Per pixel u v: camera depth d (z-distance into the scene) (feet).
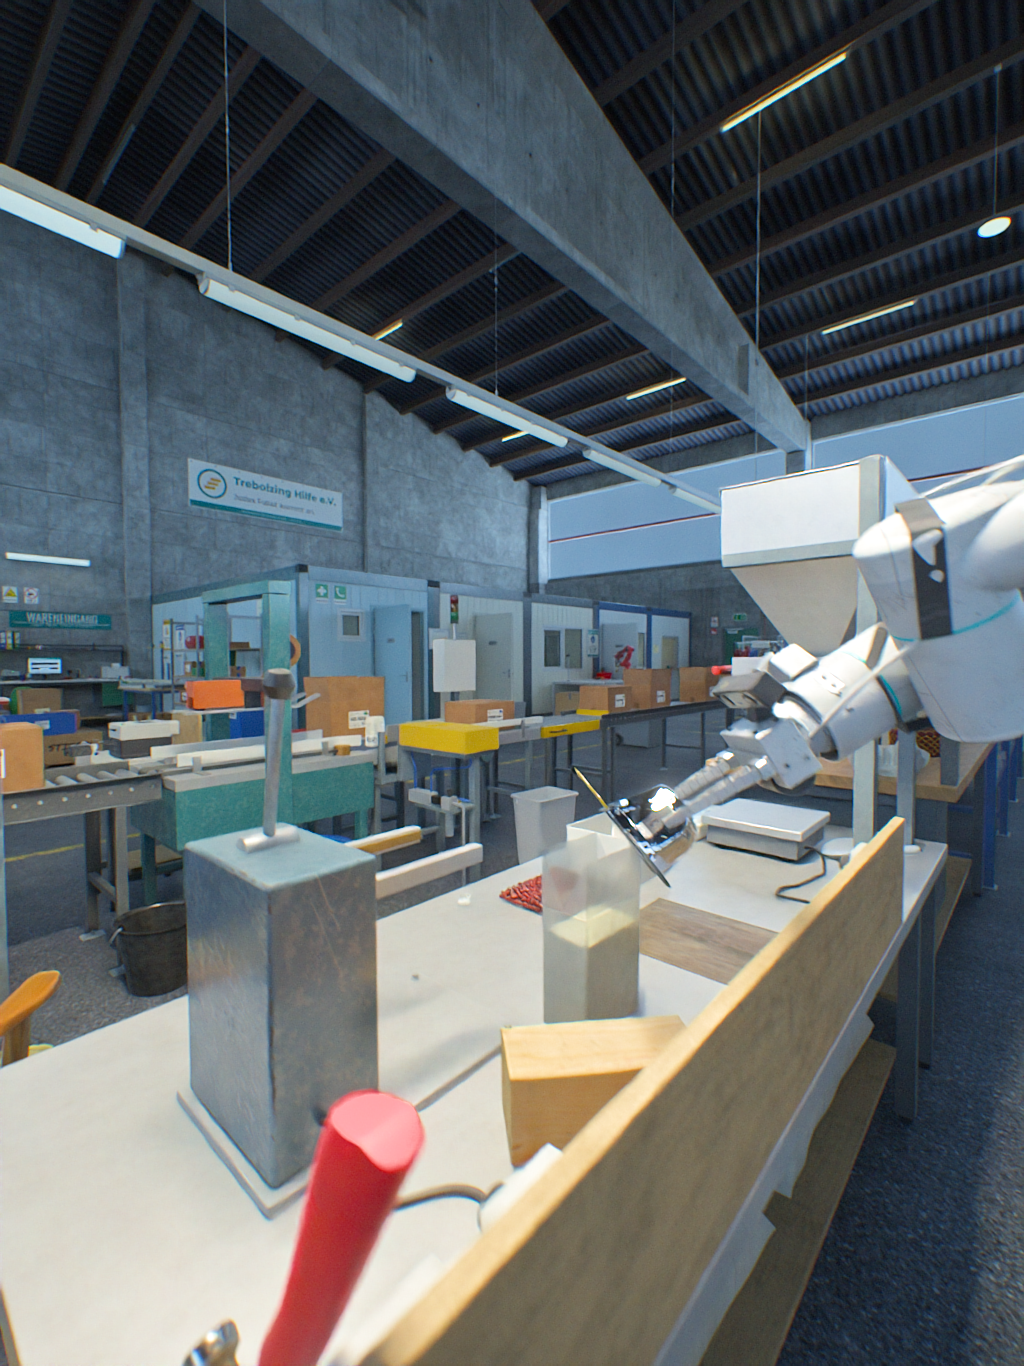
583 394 51.234
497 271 38.740
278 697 2.056
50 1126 2.118
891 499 4.133
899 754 5.183
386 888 2.206
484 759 11.969
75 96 29.747
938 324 38.596
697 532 58.597
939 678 1.759
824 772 6.512
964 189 30.073
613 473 64.291
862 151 28.793
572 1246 1.133
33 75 27.643
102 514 38.941
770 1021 1.932
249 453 45.932
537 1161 1.389
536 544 69.816
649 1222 1.357
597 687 17.325
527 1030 2.182
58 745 21.650
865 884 2.906
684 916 3.809
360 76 18.032
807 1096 2.258
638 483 62.745
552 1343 1.093
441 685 14.262
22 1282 1.587
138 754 10.080
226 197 34.347
